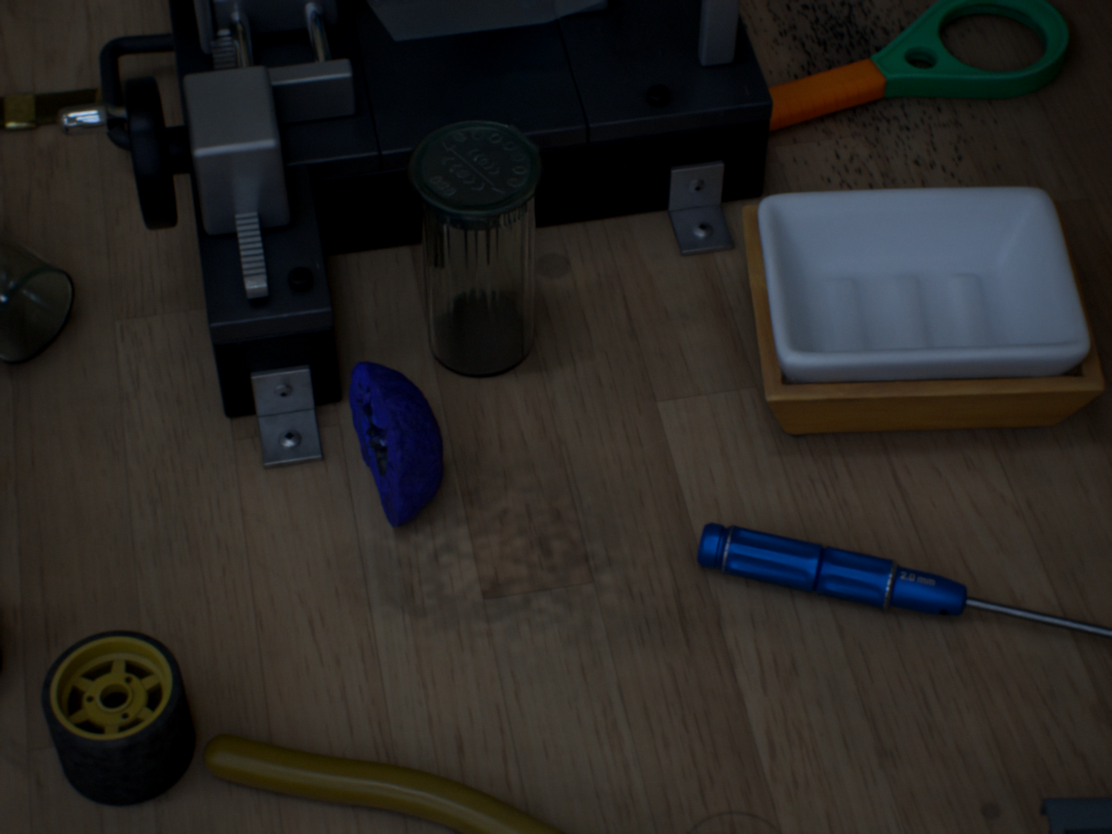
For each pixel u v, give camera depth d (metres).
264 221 0.799
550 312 0.852
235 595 0.764
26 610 0.759
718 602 0.764
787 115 0.910
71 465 0.800
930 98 0.932
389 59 0.865
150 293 0.856
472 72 0.861
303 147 0.833
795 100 0.911
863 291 0.830
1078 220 0.887
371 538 0.780
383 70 0.861
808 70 0.943
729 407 0.821
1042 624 0.760
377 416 0.773
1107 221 0.887
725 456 0.806
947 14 0.955
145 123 0.766
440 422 0.815
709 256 0.872
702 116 0.850
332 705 0.735
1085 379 0.785
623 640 0.753
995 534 0.784
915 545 0.781
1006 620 0.761
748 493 0.795
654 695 0.739
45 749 0.724
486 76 0.860
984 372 0.784
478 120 0.843
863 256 0.835
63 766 0.707
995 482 0.800
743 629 0.757
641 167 0.865
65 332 0.842
